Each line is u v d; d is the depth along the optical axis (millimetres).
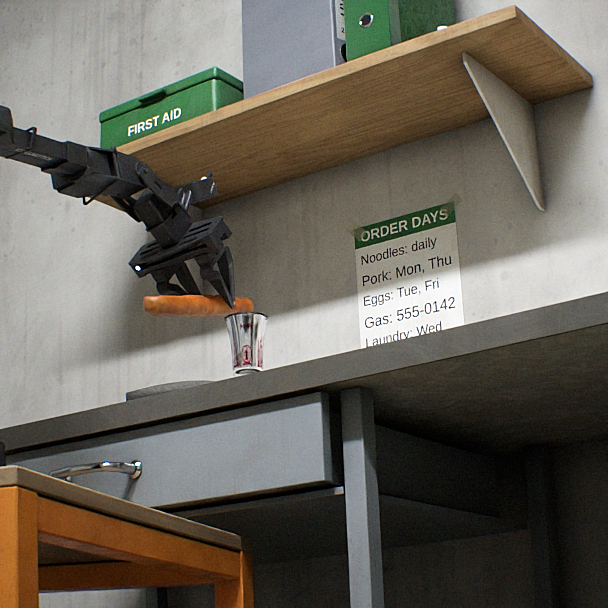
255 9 1984
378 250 1928
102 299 2241
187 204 1699
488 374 1304
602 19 1795
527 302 1766
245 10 2003
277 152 1953
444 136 1908
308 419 1320
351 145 1940
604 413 1505
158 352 2136
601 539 1623
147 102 1991
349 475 1304
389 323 1887
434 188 1897
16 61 2547
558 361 1269
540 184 1788
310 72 1852
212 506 1428
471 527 1587
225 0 2239
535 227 1785
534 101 1819
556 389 1379
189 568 1247
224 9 2235
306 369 1324
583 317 1159
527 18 1622
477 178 1858
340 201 1991
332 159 1986
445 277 1850
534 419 1515
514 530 1637
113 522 1109
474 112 1848
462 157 1881
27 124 2477
